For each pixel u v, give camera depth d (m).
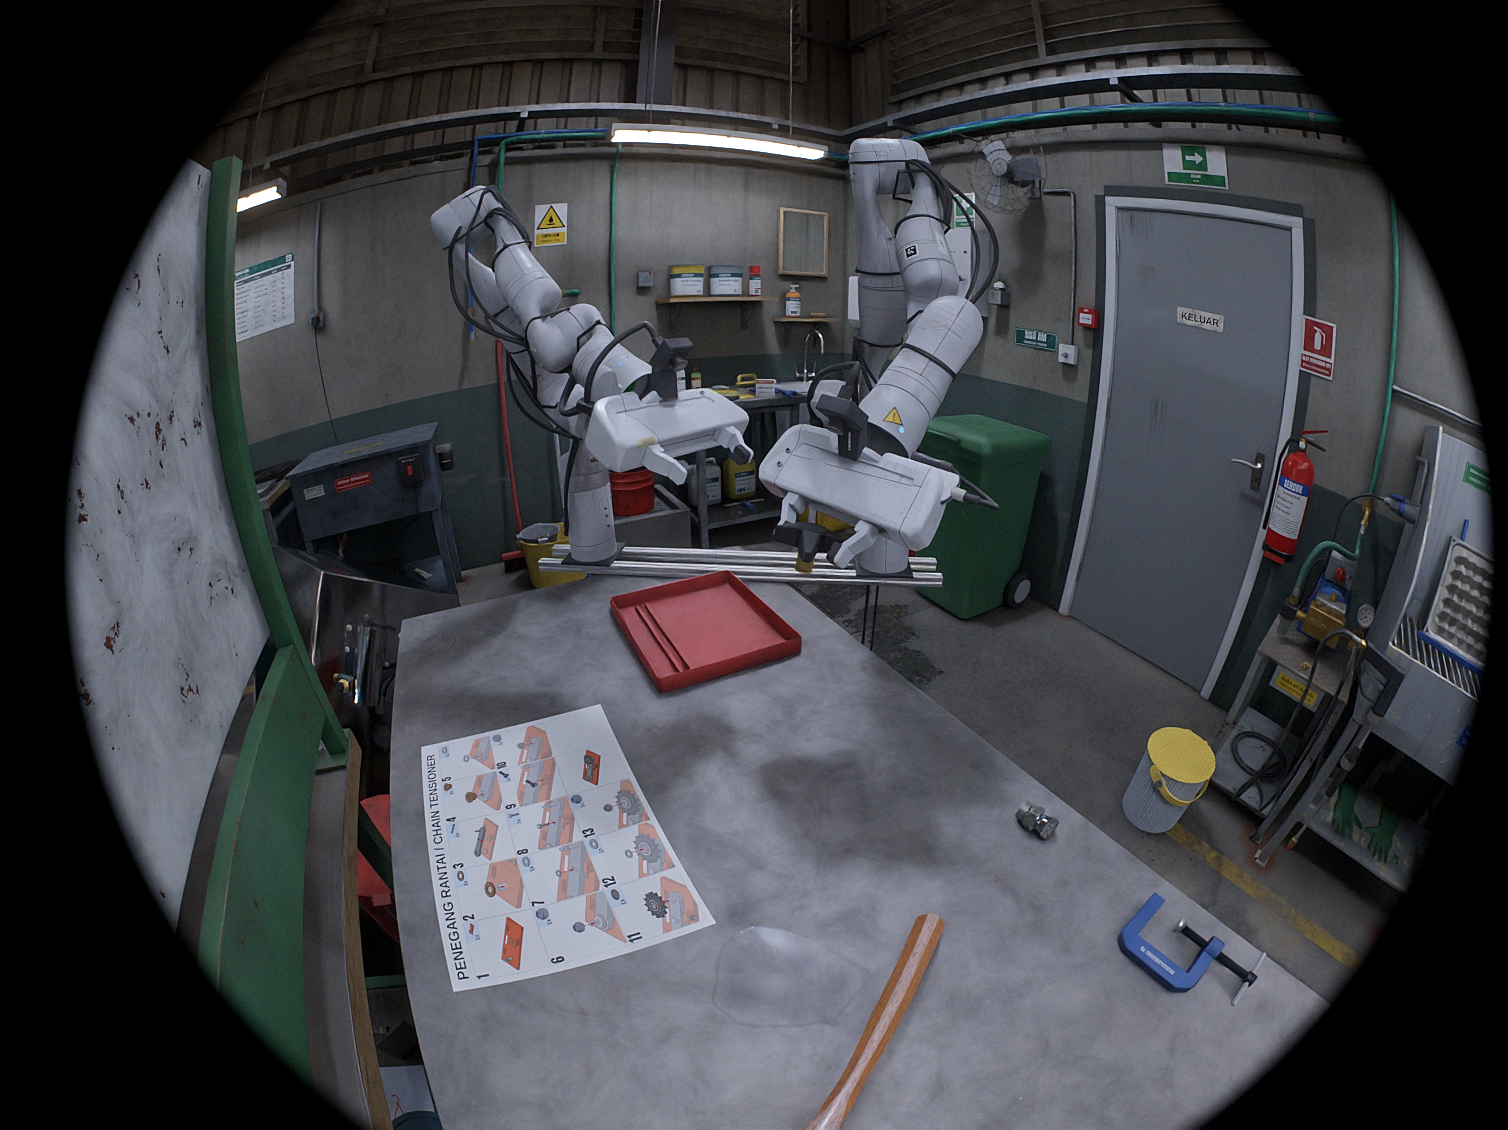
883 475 0.529
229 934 0.155
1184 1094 0.178
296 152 1.372
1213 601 1.809
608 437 0.521
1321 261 0.996
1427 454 0.732
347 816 0.463
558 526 2.802
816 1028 0.321
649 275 2.827
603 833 0.510
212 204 0.237
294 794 0.355
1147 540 2.078
